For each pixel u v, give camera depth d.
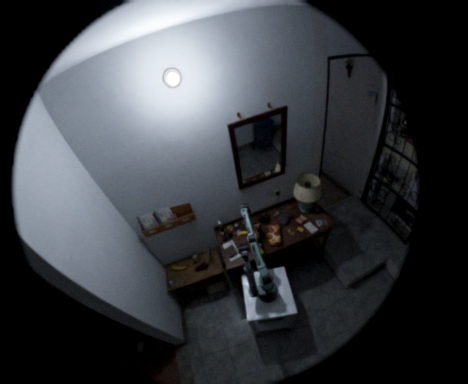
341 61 1.939
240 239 1.689
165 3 0.475
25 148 0.700
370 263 1.705
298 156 1.595
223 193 1.625
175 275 1.882
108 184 1.300
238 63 1.058
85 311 2.223
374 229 1.975
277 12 0.922
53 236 0.747
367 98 1.789
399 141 1.530
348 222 2.159
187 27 0.887
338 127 2.452
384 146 1.746
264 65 1.097
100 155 1.166
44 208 0.746
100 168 1.216
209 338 1.738
